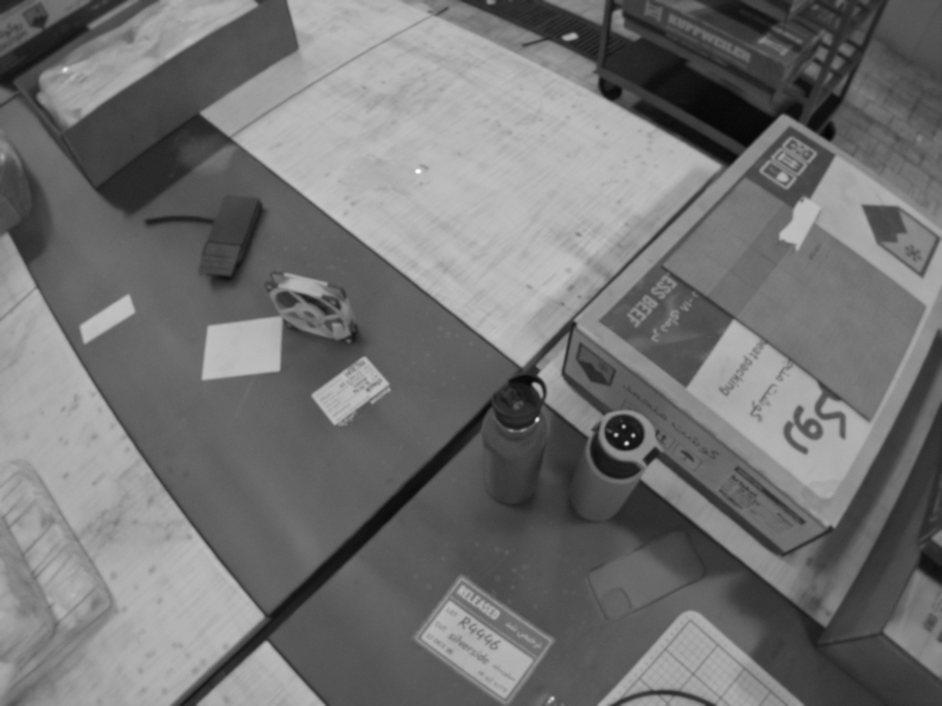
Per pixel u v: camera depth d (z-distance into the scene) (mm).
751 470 668
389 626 738
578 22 2824
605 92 2488
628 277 787
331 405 893
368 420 880
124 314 983
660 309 762
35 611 645
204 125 1226
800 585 742
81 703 669
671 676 694
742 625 722
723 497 758
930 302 762
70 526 797
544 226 1051
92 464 847
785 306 758
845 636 630
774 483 648
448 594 757
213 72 1209
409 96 1239
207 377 919
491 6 2910
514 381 619
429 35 1358
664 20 1805
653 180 1104
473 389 902
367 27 1388
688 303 766
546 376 909
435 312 969
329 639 729
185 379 919
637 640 721
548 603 750
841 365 713
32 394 909
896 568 631
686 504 808
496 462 678
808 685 674
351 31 1382
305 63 1321
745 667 692
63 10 1442
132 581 760
